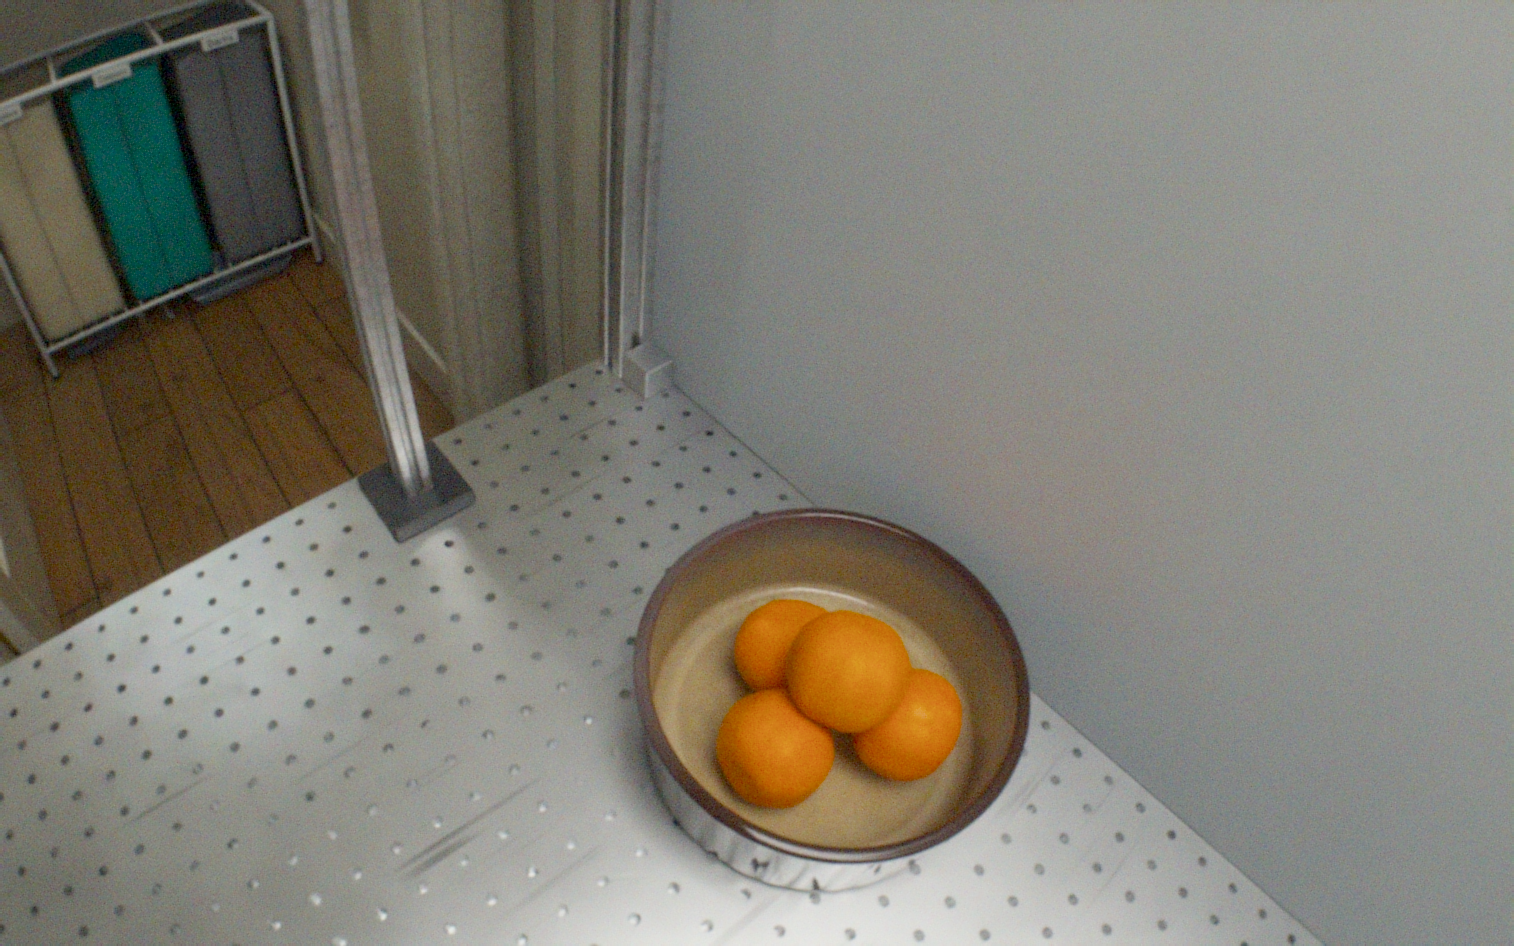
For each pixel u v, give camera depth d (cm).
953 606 45.4
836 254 44.6
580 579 50.6
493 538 52.0
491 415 59.6
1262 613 33.1
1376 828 31.4
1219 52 24.9
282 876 35.5
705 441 59.8
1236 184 26.7
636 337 62.6
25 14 134.9
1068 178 32.2
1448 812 27.8
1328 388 27.0
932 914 37.9
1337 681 31.0
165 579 46.5
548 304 111.4
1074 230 33.1
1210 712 37.5
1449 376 23.0
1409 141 21.1
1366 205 23.2
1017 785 43.2
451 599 48.5
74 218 145.7
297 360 172.2
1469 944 28.0
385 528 51.6
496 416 59.6
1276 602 32.3
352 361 173.6
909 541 45.5
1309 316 26.6
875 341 45.4
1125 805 42.5
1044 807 42.3
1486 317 21.2
